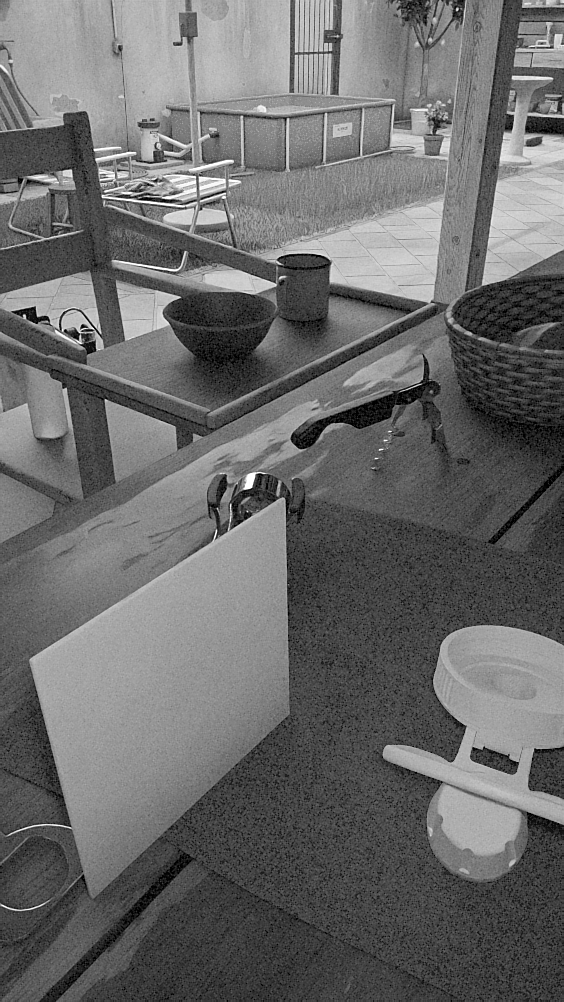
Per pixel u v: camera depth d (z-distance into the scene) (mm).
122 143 6777
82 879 297
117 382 731
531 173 6469
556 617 428
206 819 318
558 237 4509
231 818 318
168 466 574
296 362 810
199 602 281
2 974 267
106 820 279
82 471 889
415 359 758
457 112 2791
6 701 375
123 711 267
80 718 250
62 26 5968
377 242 4387
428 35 8772
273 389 721
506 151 7594
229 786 332
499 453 593
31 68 5885
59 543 488
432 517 515
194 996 261
